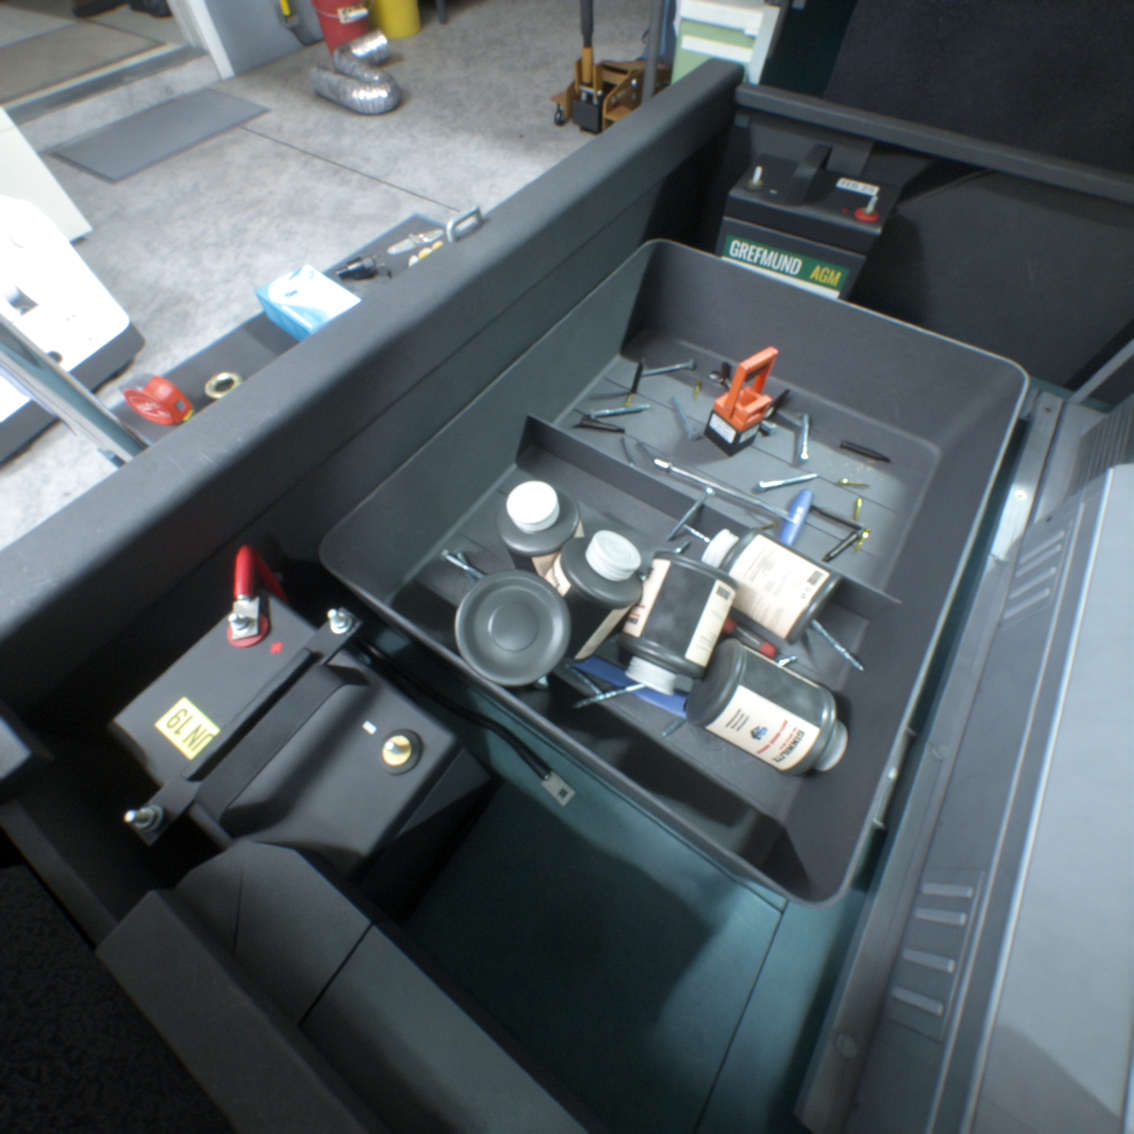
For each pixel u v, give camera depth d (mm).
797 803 485
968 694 521
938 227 740
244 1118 214
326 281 1000
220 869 276
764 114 753
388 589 606
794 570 516
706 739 526
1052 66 576
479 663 392
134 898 290
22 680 332
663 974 437
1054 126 606
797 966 439
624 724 534
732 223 716
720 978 435
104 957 242
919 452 715
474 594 398
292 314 949
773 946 446
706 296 763
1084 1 553
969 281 764
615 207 631
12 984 210
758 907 460
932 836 458
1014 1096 283
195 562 393
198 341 1470
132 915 250
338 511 524
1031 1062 288
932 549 550
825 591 498
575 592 478
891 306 846
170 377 952
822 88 849
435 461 573
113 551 341
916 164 890
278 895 270
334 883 277
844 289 706
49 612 325
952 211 719
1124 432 588
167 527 361
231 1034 228
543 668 400
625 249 746
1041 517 626
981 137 645
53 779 338
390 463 554
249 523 418
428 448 554
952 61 615
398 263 1129
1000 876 362
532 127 2136
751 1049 413
